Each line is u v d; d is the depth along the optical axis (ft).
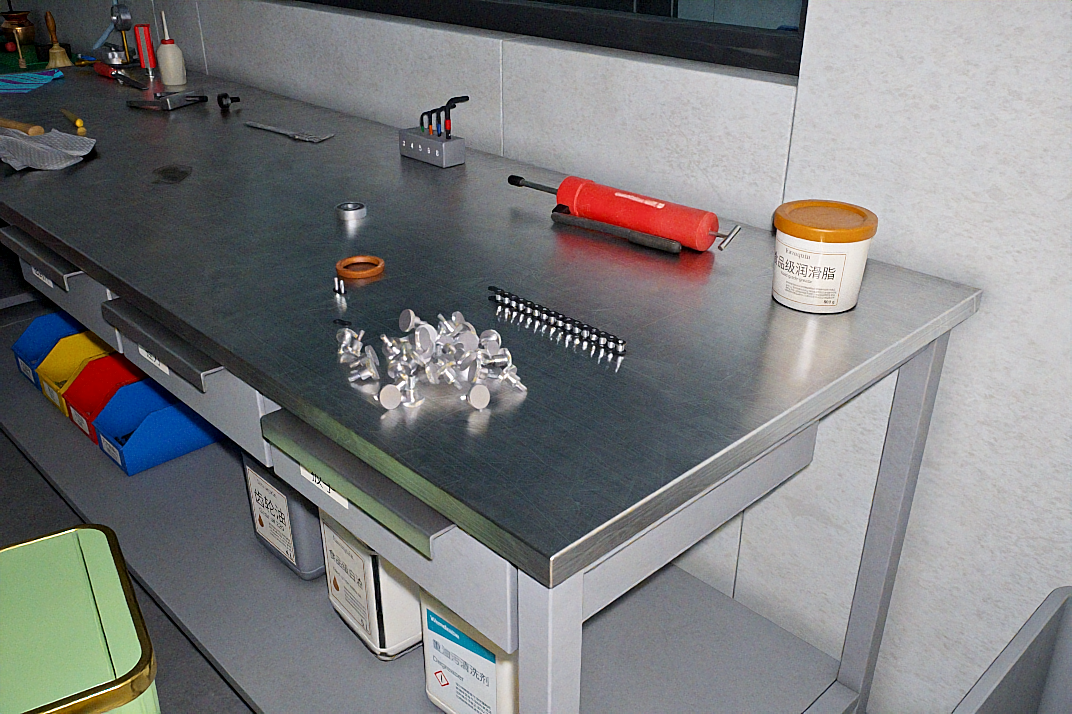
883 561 4.338
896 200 3.985
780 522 5.019
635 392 3.031
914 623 4.601
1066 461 3.813
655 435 2.796
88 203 4.819
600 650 4.960
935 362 3.878
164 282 3.867
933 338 3.587
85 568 4.056
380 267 3.946
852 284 3.547
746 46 4.527
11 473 7.627
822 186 4.214
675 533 3.090
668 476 2.603
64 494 6.268
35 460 6.600
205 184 5.122
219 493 6.236
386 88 6.327
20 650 3.605
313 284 3.847
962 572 4.320
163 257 4.125
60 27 10.232
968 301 3.720
